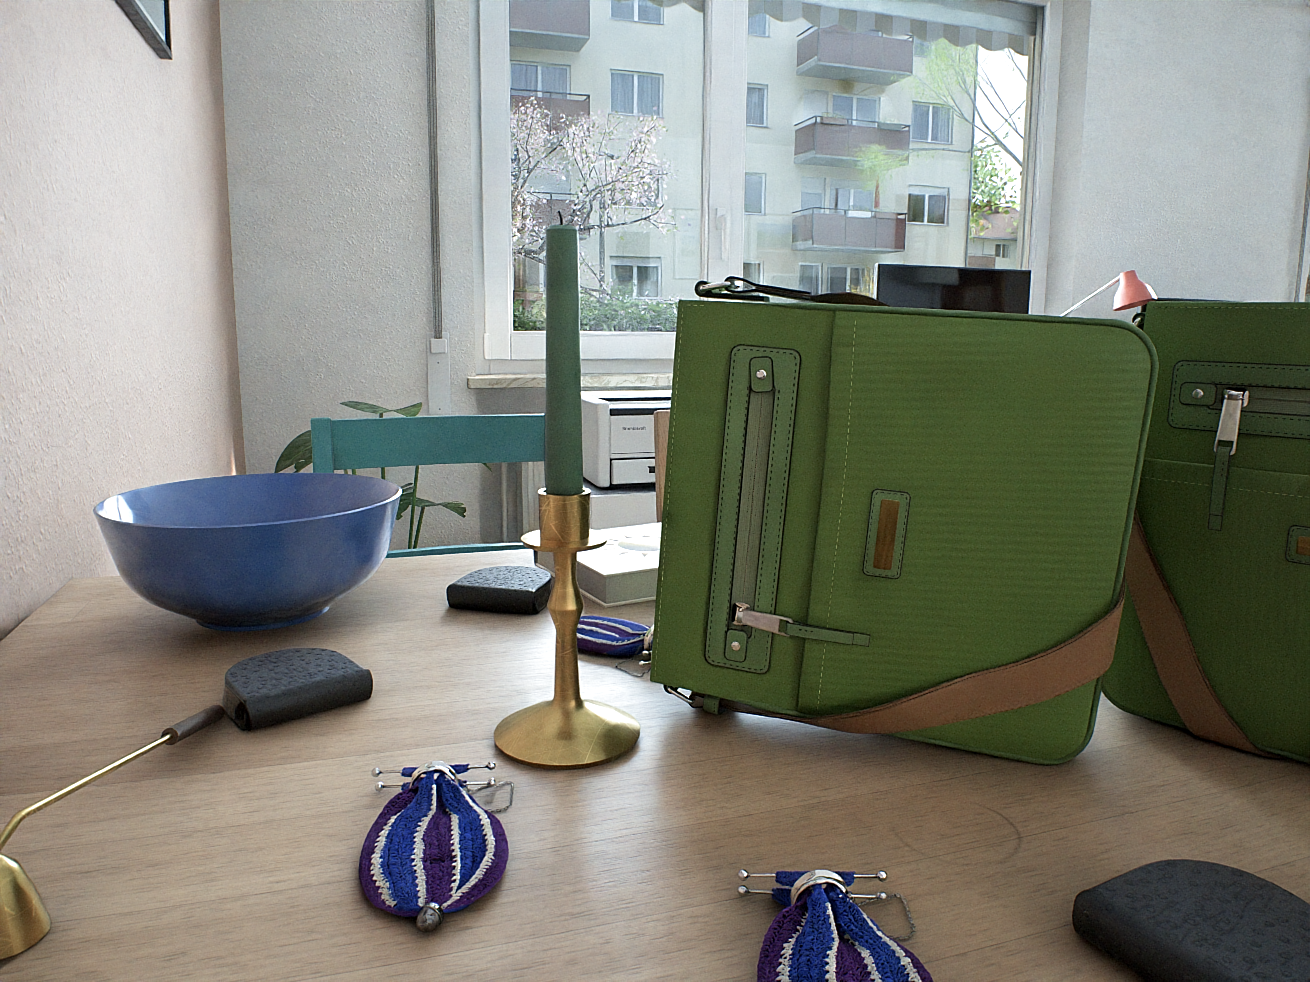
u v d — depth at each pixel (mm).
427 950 352
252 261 2241
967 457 485
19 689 592
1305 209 3278
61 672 624
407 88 2284
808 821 450
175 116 1575
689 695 580
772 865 412
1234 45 3080
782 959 334
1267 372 494
